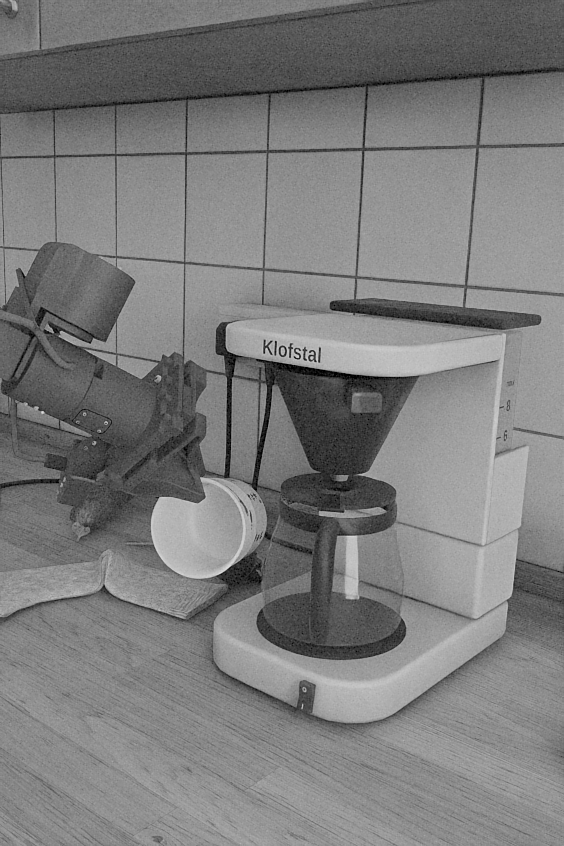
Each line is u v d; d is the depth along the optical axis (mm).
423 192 1027
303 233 1145
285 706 751
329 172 1105
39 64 1009
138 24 829
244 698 761
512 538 854
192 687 776
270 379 1122
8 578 969
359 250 1095
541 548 999
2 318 586
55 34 906
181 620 904
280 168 1153
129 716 727
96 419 677
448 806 630
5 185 1540
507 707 764
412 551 857
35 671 792
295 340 692
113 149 1350
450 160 999
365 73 981
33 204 1497
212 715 733
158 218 1311
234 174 1204
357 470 750
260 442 1145
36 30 924
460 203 999
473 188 988
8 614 886
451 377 801
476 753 695
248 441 1263
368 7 689
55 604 929
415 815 619
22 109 1462
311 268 1146
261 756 680
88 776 647
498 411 782
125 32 841
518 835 603
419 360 666
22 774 646
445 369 698
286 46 848
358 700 710
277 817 611
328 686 711
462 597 829
